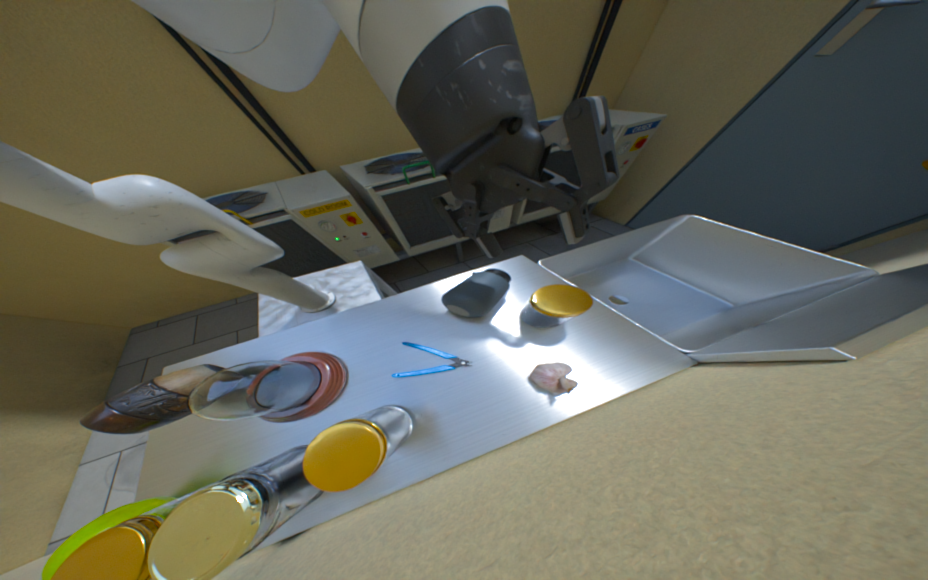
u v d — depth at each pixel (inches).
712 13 30.94
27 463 34.08
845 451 3.71
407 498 7.84
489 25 3.33
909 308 6.88
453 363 11.50
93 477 36.12
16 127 23.72
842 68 26.79
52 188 8.70
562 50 34.19
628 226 62.11
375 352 12.60
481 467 8.11
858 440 3.81
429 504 6.90
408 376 11.47
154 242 12.01
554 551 3.85
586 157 4.22
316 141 34.12
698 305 19.82
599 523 4.07
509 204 6.15
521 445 8.72
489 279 11.53
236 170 34.03
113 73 22.74
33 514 31.83
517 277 15.12
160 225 11.11
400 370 11.74
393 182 31.93
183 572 5.42
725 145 38.06
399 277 59.05
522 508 5.20
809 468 3.65
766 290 16.86
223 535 5.77
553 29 31.51
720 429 5.38
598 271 23.73
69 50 20.83
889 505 2.81
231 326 54.37
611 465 5.55
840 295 11.16
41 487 33.66
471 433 9.53
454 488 7.31
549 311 9.20
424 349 12.03
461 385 10.88
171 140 28.63
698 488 4.03
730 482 3.92
